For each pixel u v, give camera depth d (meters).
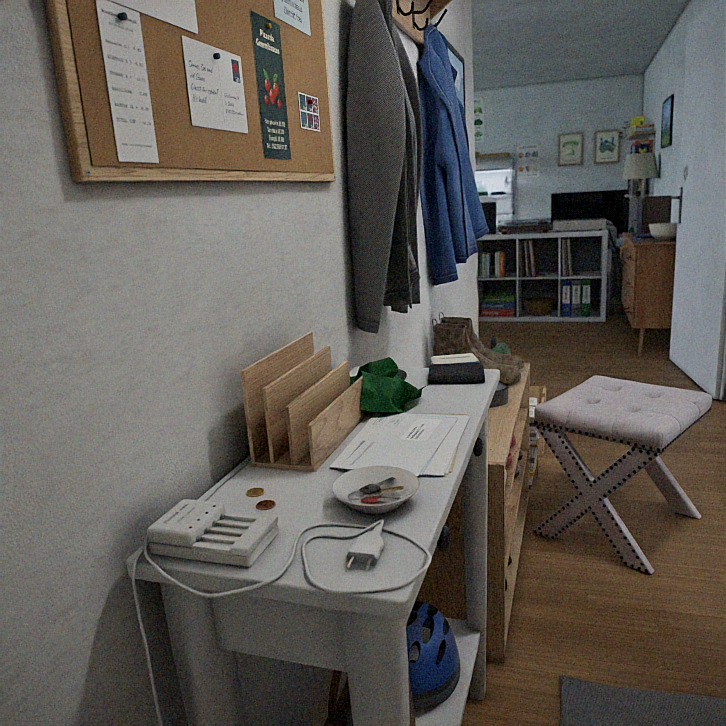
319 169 1.184
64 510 0.618
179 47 0.755
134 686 0.723
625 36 5.655
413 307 1.973
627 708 1.413
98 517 0.664
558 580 1.912
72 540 0.629
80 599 0.640
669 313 4.131
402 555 0.661
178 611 0.711
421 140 1.517
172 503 0.790
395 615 0.592
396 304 1.528
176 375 0.794
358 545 0.659
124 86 0.662
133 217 0.708
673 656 1.567
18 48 0.551
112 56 0.643
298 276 1.141
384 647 0.637
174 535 0.673
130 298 0.707
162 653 0.774
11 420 0.556
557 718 1.409
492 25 5.030
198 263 0.835
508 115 8.228
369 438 0.970
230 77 0.868
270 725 1.066
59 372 0.609
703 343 3.492
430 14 2.037
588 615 1.745
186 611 0.707
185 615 0.709
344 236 1.366
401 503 0.741
